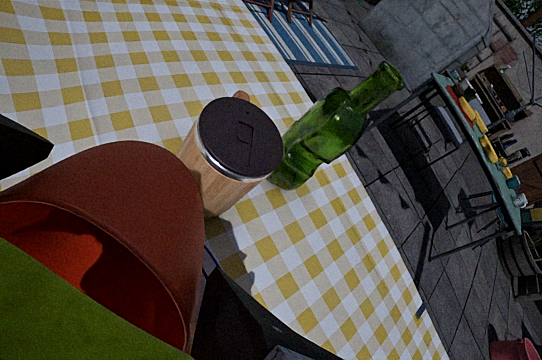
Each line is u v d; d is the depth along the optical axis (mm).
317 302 334
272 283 312
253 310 68
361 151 2008
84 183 72
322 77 2181
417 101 3524
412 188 2255
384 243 460
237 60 451
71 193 66
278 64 515
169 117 328
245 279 296
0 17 245
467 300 2115
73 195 65
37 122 227
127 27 347
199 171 227
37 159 77
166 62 362
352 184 478
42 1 282
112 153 100
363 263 410
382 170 2071
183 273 84
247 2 1943
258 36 524
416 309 440
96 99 279
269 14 2129
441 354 429
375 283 407
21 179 201
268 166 234
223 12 499
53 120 239
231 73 428
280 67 514
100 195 72
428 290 1791
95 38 307
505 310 2640
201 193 246
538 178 4579
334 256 384
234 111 239
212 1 498
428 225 2166
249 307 69
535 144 4474
